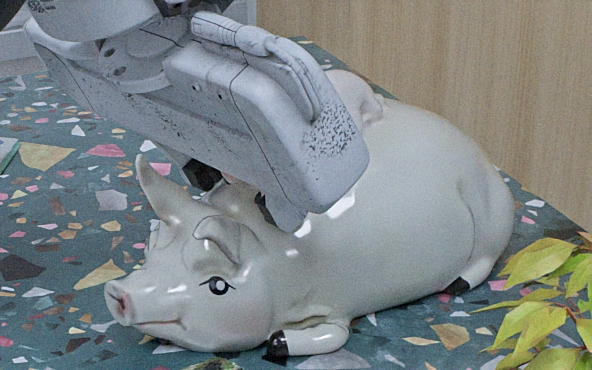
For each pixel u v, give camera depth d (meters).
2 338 0.651
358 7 1.455
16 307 0.678
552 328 0.343
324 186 0.521
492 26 1.199
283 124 0.499
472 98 1.265
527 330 0.343
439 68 1.314
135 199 0.790
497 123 1.231
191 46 0.530
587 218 1.121
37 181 0.819
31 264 0.720
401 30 1.372
